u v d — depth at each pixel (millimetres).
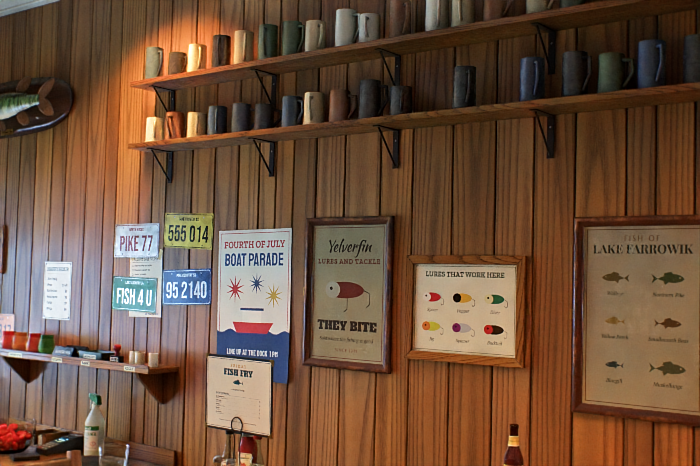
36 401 4548
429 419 3160
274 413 3592
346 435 3373
